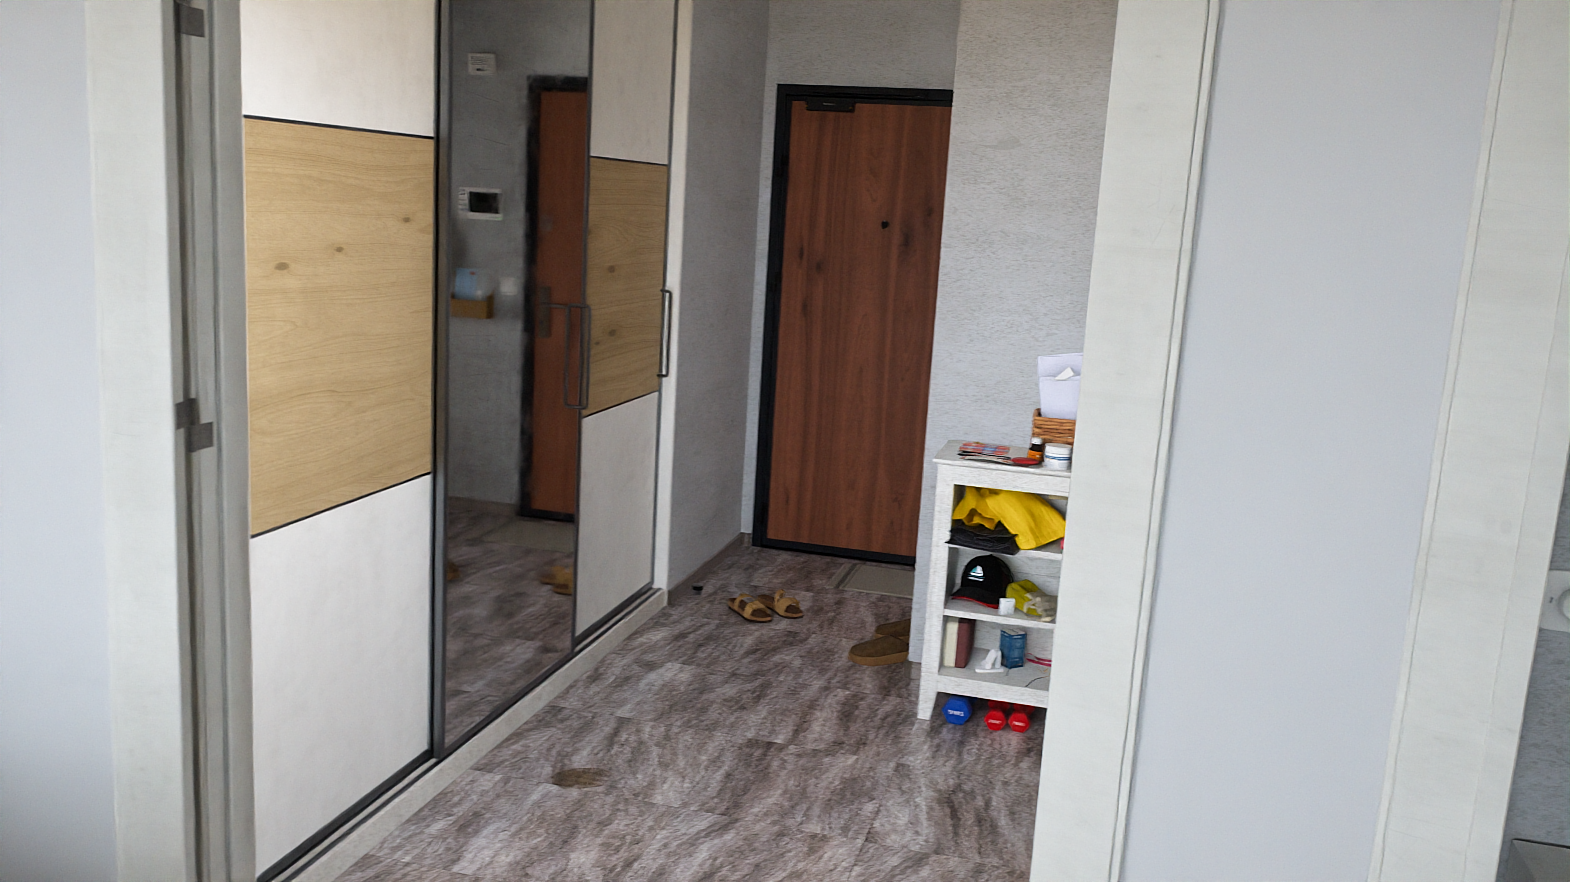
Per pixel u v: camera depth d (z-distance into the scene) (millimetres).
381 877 3005
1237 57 1573
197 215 2121
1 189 2046
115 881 2259
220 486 2239
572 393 4047
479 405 3459
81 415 2110
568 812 3370
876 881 3116
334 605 2964
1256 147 1576
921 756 3840
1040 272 4147
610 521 4586
